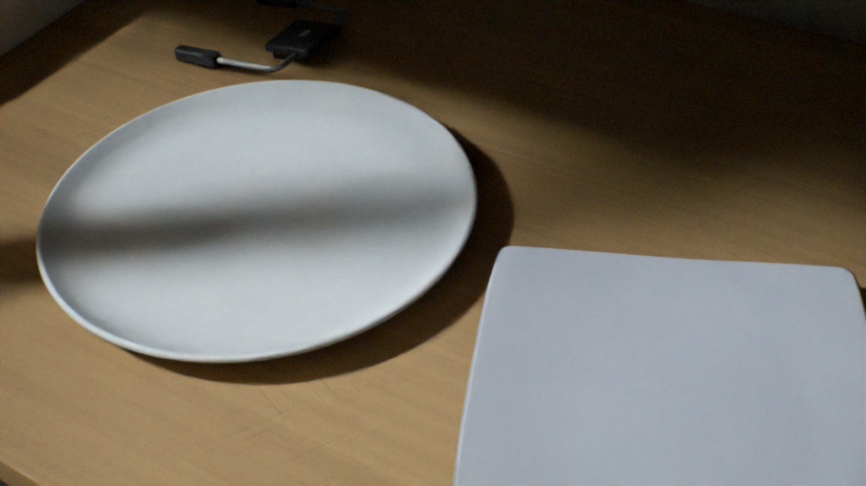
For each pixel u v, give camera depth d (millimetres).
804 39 864
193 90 847
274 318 643
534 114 802
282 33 875
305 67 864
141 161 765
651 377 597
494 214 720
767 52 852
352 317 640
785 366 597
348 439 586
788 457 552
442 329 644
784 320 620
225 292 661
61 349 645
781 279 640
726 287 641
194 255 688
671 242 692
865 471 536
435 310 656
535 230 706
